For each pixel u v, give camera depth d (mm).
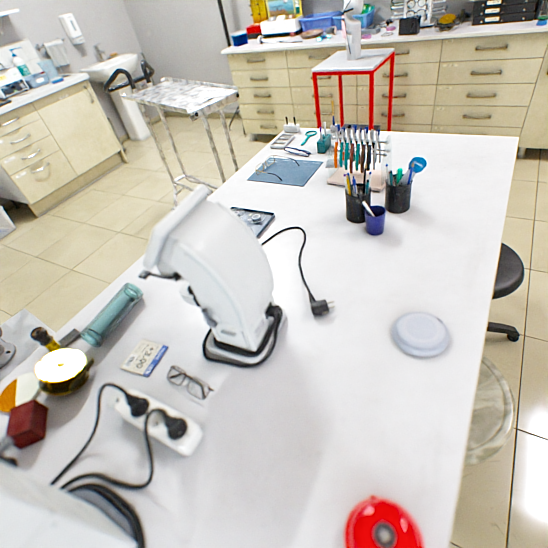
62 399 809
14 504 366
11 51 3083
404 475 589
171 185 3224
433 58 2417
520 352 1515
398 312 834
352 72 2188
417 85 2573
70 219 3061
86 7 3602
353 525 514
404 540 486
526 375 1439
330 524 556
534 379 1422
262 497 599
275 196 1311
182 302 978
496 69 2296
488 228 996
